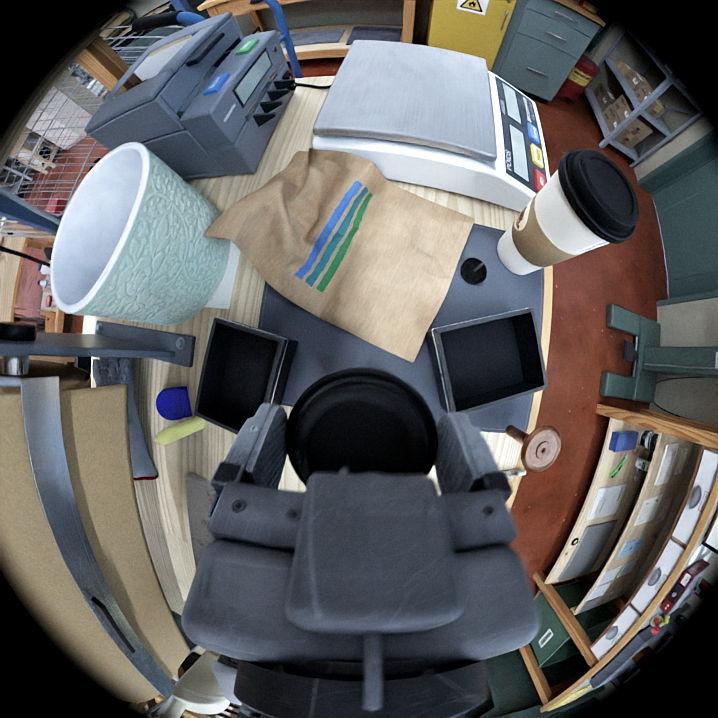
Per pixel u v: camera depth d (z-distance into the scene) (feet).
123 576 0.560
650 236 3.430
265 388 0.963
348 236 0.921
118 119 0.449
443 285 0.914
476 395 0.907
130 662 0.325
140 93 0.394
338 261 0.950
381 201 0.911
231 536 0.189
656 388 3.383
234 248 0.994
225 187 0.997
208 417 0.836
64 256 0.558
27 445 0.297
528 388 0.784
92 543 0.469
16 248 2.142
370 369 0.434
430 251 0.918
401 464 0.403
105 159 0.488
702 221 1.951
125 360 0.982
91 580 0.379
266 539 0.192
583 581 3.537
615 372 3.610
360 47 0.652
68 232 0.550
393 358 0.946
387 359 0.947
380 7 2.684
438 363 0.828
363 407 0.406
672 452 2.071
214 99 0.543
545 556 3.730
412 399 0.432
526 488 3.768
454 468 0.354
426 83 0.640
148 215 0.516
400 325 0.934
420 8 2.555
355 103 0.660
